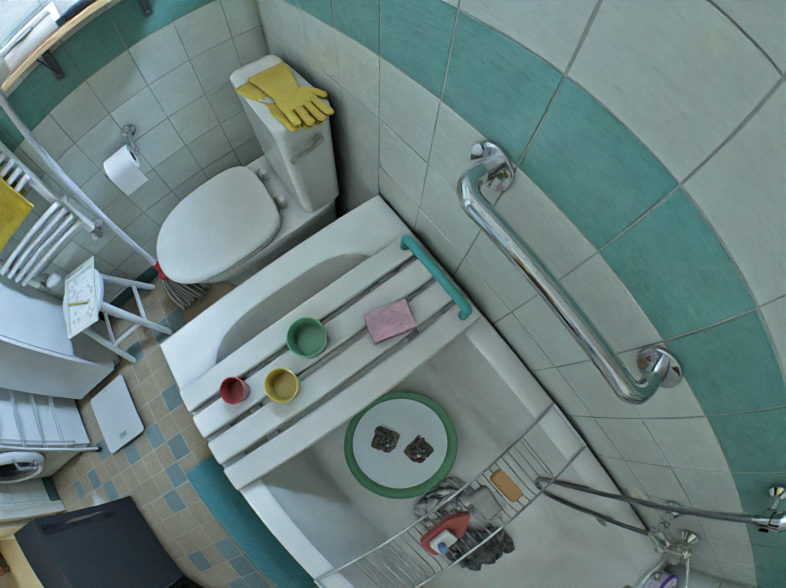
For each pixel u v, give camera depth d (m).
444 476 0.830
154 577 0.647
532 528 0.844
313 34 0.576
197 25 0.635
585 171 0.295
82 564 0.389
